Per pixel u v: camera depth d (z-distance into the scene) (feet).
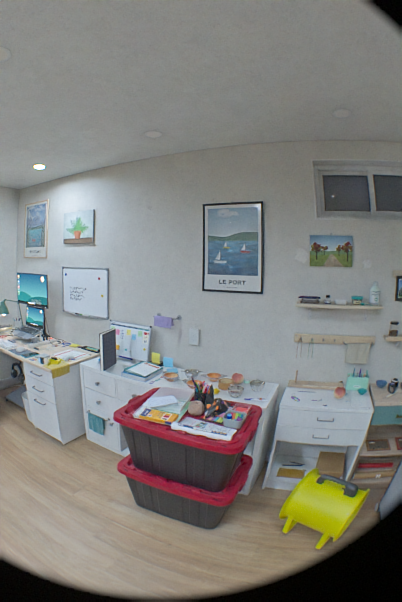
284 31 2.520
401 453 3.767
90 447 7.066
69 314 9.520
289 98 4.196
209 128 5.859
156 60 3.464
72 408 7.400
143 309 8.089
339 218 5.635
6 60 2.977
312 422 4.705
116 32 2.789
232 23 2.549
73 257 9.374
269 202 6.418
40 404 7.244
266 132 5.790
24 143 6.292
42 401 7.181
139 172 8.110
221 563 3.024
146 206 8.006
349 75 3.071
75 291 9.294
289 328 6.219
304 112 4.598
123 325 8.120
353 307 5.092
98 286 8.809
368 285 5.322
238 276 6.786
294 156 6.072
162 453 4.369
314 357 5.907
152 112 5.178
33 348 8.364
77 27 2.601
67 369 7.255
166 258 7.728
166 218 7.714
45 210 10.047
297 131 5.499
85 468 6.055
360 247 5.411
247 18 2.413
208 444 3.812
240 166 6.723
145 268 8.040
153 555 3.323
